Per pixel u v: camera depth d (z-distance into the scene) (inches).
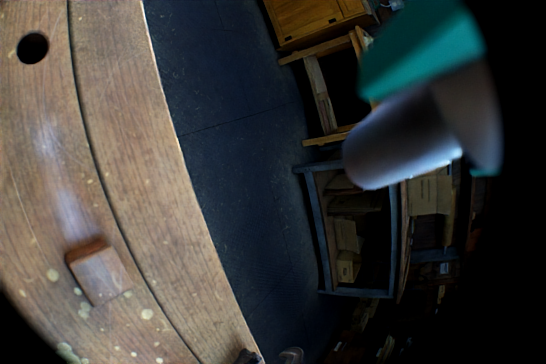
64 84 4.12
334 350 76.90
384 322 92.14
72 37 4.29
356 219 79.77
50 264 3.29
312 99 89.95
